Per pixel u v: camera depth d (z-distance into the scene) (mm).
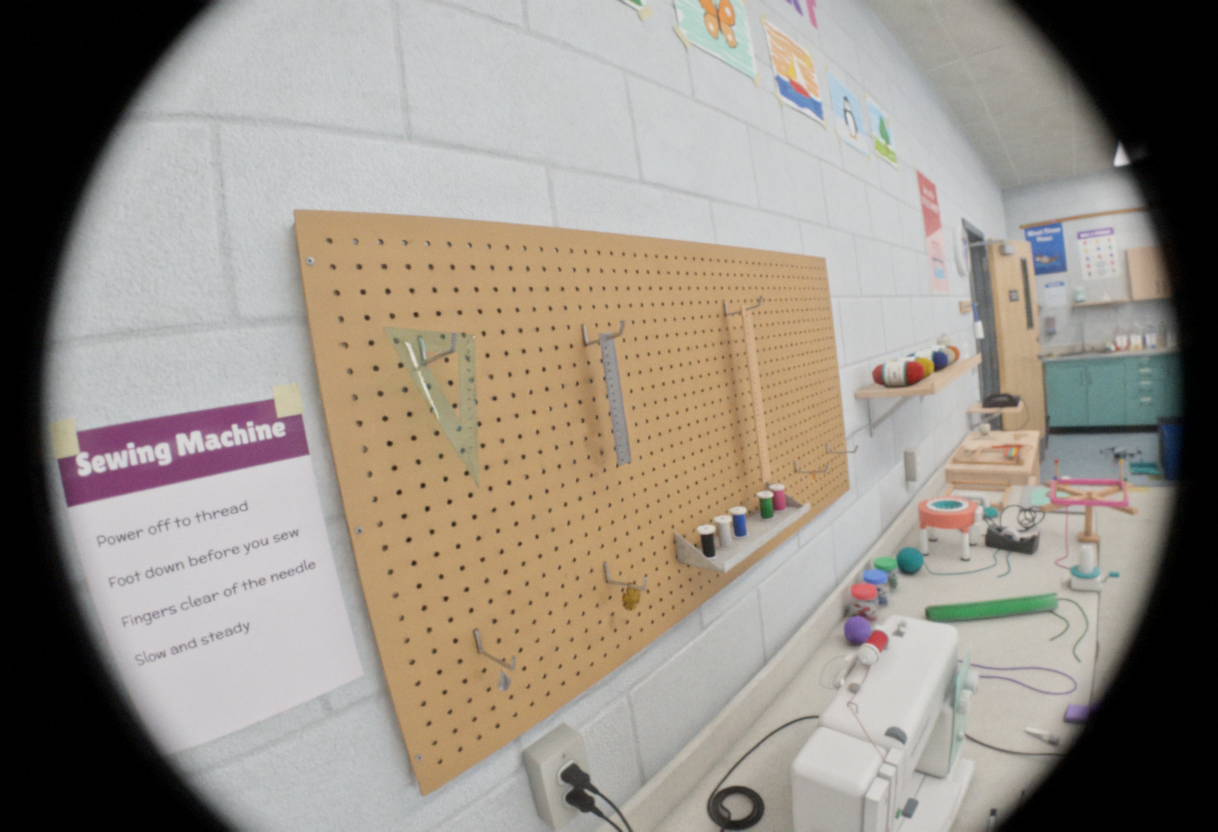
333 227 455
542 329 624
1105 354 4509
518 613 585
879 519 1572
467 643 537
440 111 567
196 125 392
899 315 1809
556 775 603
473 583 546
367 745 482
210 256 407
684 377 823
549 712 609
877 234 1674
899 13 1975
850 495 1395
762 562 1041
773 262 1053
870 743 515
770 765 826
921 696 569
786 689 1023
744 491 940
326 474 474
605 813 709
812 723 909
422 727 494
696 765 807
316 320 444
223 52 402
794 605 1140
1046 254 5158
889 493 1651
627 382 728
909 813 499
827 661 1091
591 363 680
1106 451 4095
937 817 563
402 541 493
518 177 644
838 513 1331
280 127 449
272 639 428
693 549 765
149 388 373
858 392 1425
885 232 1744
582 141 725
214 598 398
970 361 1703
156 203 373
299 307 461
